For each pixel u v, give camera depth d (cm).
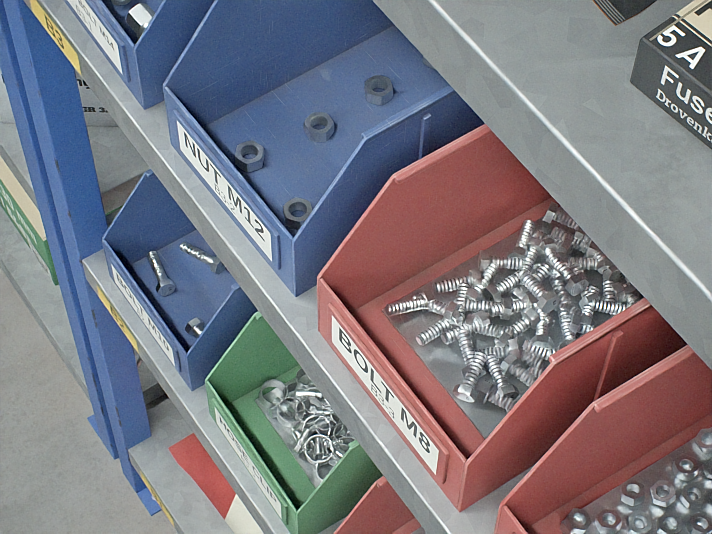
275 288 99.9
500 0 59.9
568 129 56.5
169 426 183.9
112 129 157.3
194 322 142.7
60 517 190.3
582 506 91.7
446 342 96.2
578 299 99.1
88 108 155.0
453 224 98.2
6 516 190.3
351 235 91.4
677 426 93.1
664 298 55.4
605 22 59.4
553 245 99.9
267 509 134.9
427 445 89.5
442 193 94.3
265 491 132.8
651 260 54.9
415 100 108.1
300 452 136.1
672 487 90.1
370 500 124.7
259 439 138.3
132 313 145.5
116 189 153.8
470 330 96.6
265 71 106.3
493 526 91.2
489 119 60.4
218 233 102.3
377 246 94.3
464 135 91.1
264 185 104.0
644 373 82.6
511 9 59.6
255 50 103.9
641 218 54.4
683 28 55.9
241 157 103.9
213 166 99.2
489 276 98.5
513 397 94.4
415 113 92.1
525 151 59.1
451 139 97.1
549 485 87.2
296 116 107.2
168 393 143.7
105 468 194.0
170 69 106.0
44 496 191.8
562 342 97.4
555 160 57.4
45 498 191.7
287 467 136.8
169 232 148.0
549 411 87.9
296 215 102.7
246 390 140.2
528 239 99.8
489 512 91.7
